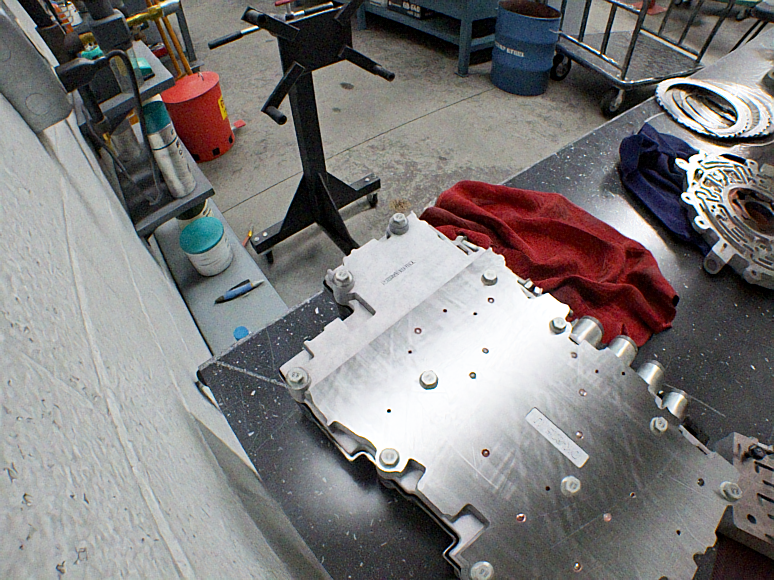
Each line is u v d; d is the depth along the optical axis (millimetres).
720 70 830
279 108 2280
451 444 256
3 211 190
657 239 478
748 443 292
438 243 362
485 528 226
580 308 415
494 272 326
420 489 240
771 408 337
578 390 272
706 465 229
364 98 2301
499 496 235
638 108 677
